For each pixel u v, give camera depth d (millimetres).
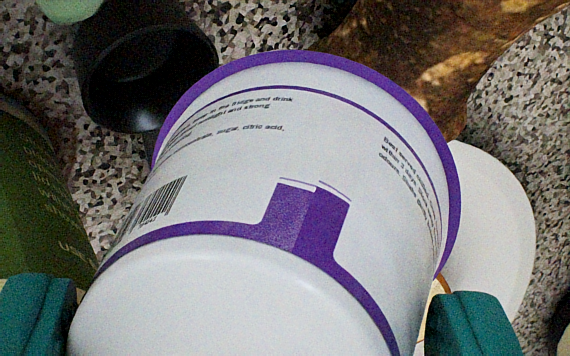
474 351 136
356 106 168
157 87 311
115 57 305
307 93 167
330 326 124
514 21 282
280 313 124
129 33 268
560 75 408
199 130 163
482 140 412
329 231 133
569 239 486
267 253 124
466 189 409
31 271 221
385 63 300
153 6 279
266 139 151
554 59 401
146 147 311
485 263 451
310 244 129
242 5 318
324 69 176
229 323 127
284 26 331
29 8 286
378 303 131
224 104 169
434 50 291
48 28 293
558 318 510
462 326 143
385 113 172
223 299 125
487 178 402
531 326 521
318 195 140
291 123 156
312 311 123
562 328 507
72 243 245
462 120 319
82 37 282
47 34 294
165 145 180
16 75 297
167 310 128
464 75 300
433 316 153
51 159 288
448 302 149
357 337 124
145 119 304
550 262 491
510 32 288
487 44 290
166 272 126
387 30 296
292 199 136
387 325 131
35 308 138
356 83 174
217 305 126
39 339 131
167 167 156
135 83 312
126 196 345
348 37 311
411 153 169
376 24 299
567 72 409
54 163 290
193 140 160
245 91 171
